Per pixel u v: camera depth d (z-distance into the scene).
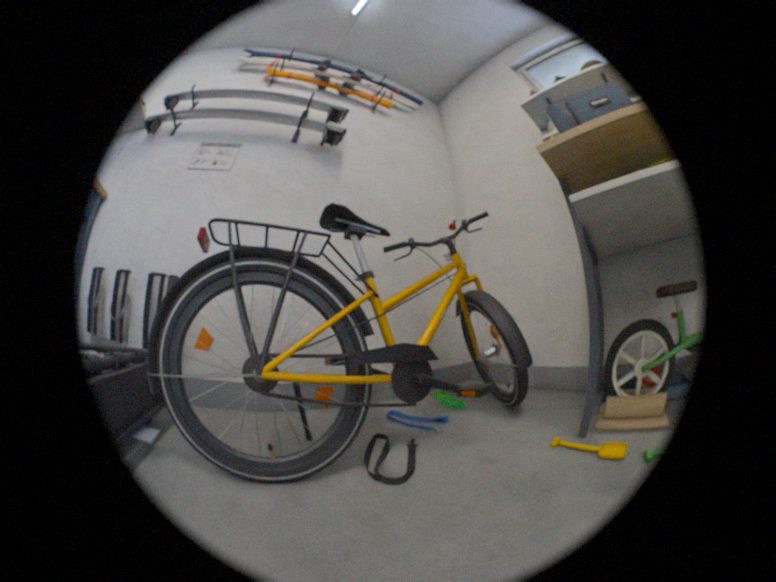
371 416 0.735
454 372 1.184
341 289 0.523
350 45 0.948
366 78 1.120
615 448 0.190
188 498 0.109
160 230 0.490
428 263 1.192
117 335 0.276
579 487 0.158
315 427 0.598
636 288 0.456
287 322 0.769
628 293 0.494
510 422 0.565
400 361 0.476
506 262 1.111
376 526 0.200
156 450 0.165
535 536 0.100
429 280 0.671
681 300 0.219
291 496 0.248
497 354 0.789
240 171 0.709
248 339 0.309
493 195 1.189
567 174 0.418
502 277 1.132
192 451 0.254
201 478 0.185
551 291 0.860
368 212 1.036
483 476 0.319
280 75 0.748
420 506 0.253
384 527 0.198
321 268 0.487
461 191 1.439
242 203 0.714
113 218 0.293
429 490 0.302
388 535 0.178
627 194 0.219
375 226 0.618
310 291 0.463
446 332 1.189
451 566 0.095
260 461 0.281
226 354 0.619
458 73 1.241
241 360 0.648
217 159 0.638
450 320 1.219
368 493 0.296
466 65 1.120
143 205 0.419
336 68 0.984
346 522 0.205
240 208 0.708
